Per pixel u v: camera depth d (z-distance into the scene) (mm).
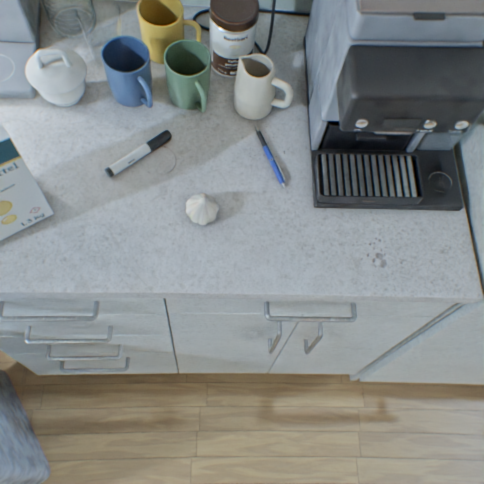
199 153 988
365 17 713
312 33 1009
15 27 999
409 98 723
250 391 1710
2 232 879
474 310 975
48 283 873
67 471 1592
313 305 1015
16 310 1019
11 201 828
